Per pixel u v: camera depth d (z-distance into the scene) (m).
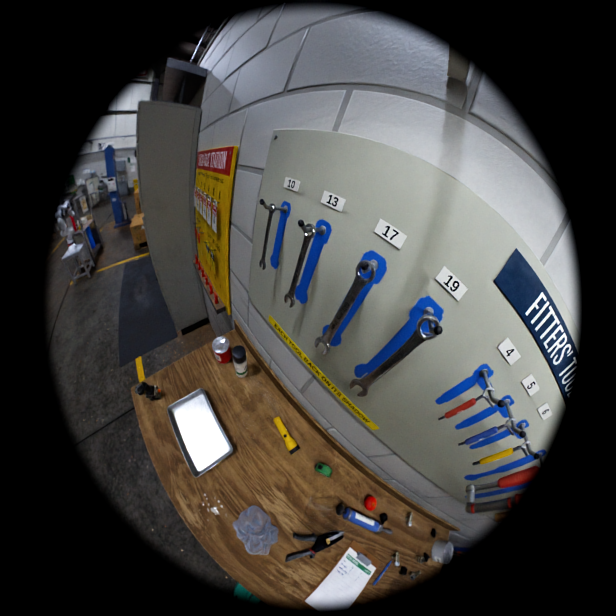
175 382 0.490
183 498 0.213
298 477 0.433
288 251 0.344
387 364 0.220
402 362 0.245
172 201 0.691
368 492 0.426
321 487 0.421
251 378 0.679
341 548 0.227
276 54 0.132
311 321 0.372
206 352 0.663
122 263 1.490
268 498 0.340
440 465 0.223
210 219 0.557
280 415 0.607
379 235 0.207
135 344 1.008
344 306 0.241
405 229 0.178
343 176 0.204
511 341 0.102
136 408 0.315
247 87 0.225
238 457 0.416
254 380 0.678
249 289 0.542
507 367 0.108
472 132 0.066
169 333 1.331
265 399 0.635
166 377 0.479
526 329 0.081
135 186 3.691
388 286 0.224
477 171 0.087
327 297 0.315
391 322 0.239
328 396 0.458
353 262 0.252
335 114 0.167
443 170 0.118
